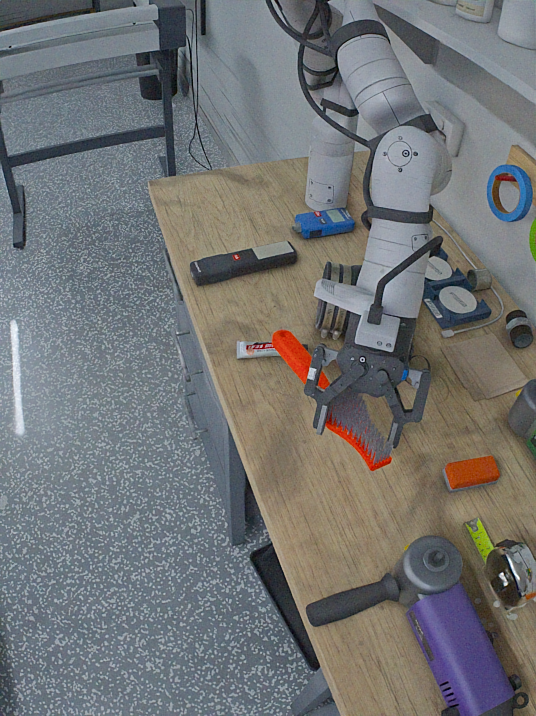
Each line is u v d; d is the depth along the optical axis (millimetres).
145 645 1425
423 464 821
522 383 922
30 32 1924
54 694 1301
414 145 549
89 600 1502
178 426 1921
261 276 1080
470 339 988
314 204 1219
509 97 936
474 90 1027
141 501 1729
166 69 2371
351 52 587
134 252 2513
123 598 1515
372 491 791
